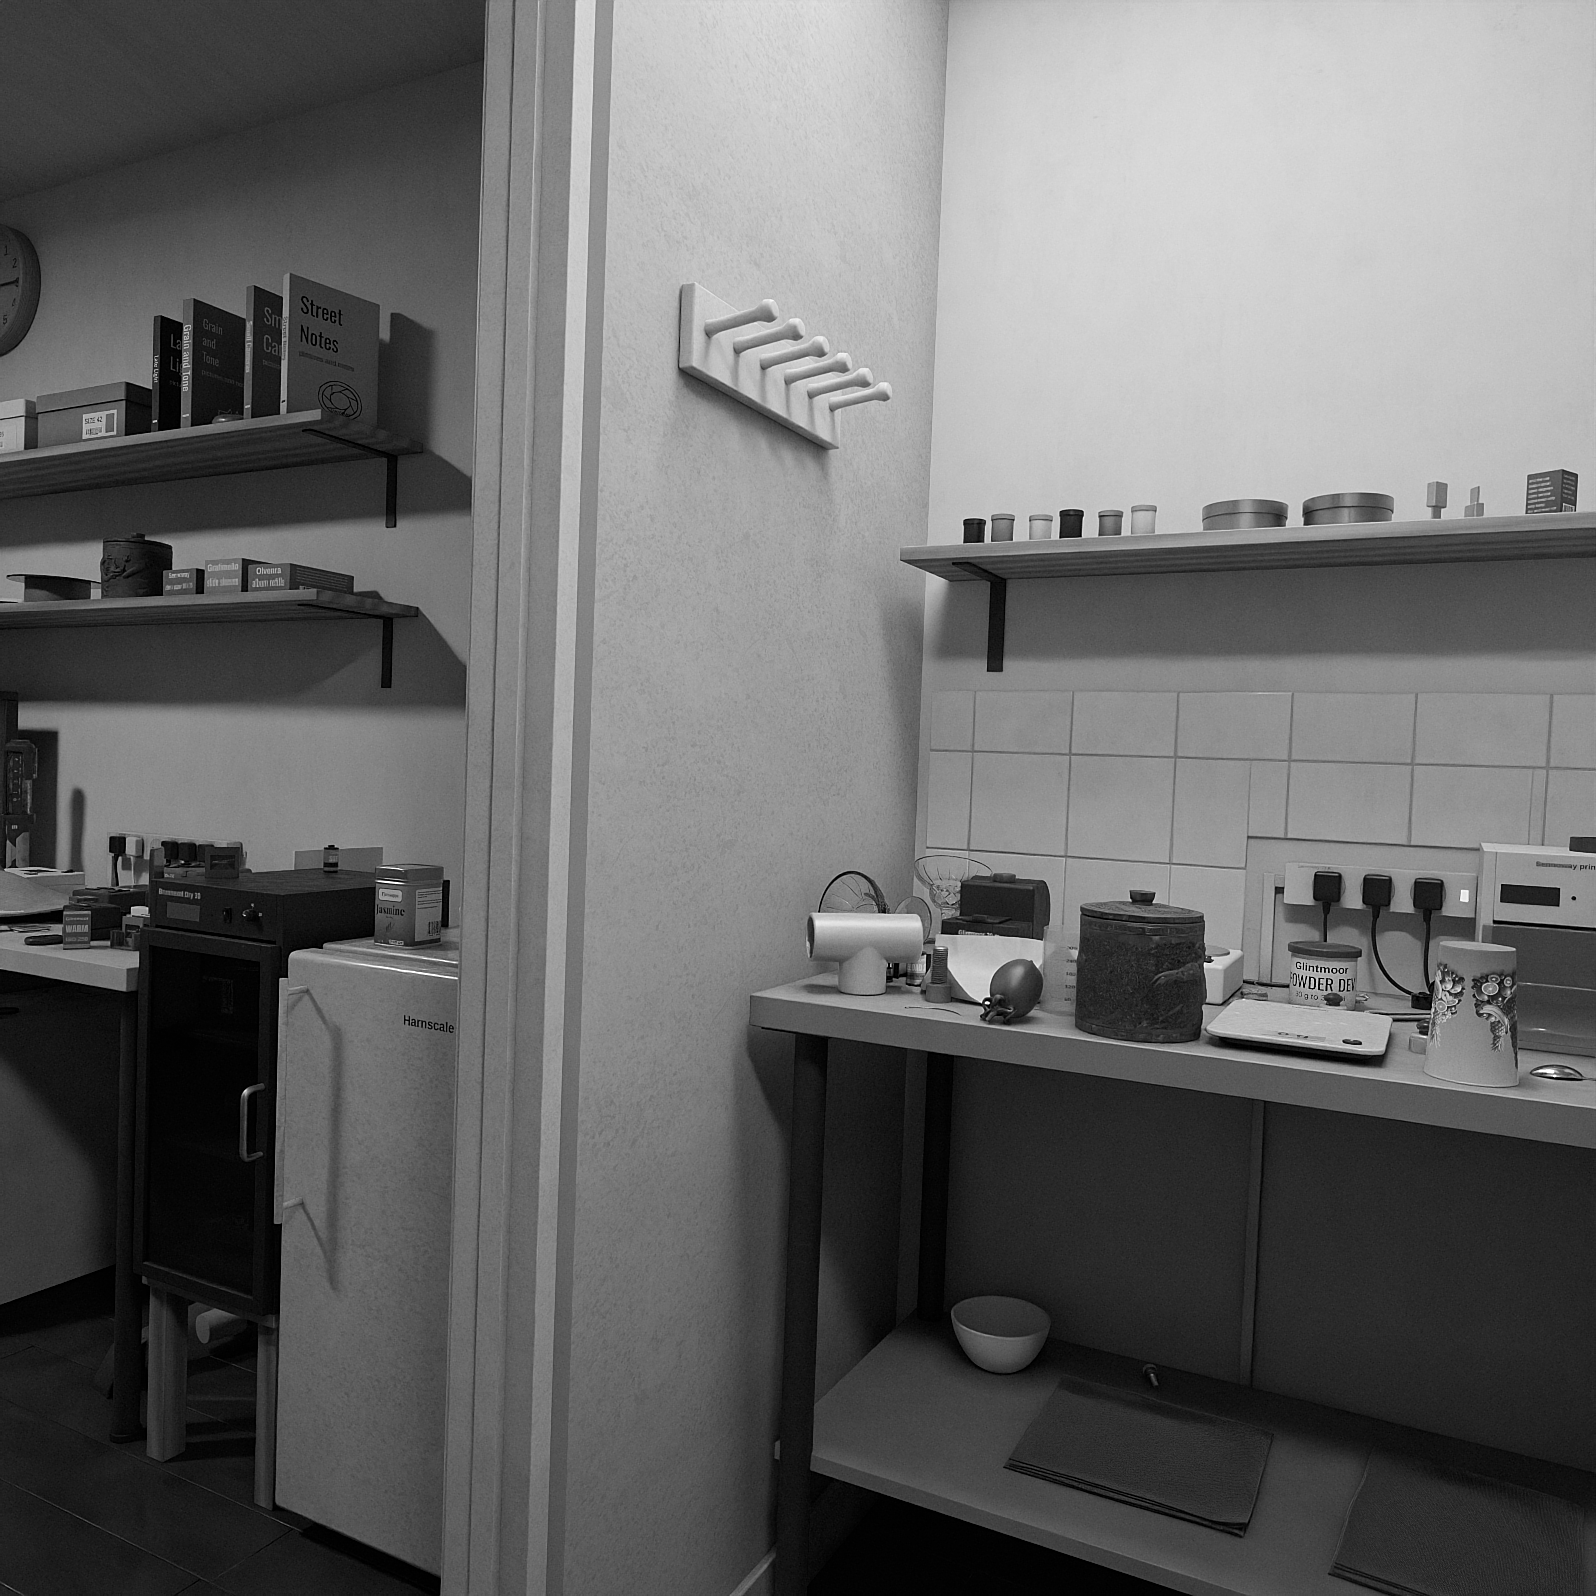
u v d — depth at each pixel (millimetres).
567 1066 1248
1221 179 1762
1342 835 1695
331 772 2586
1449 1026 1182
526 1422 1204
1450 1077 1178
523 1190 1203
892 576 1859
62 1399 2157
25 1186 2427
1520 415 1598
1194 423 1783
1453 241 1630
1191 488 1786
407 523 2481
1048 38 1874
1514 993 1173
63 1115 2488
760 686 1525
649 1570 1398
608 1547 1325
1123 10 1823
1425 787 1648
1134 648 1826
